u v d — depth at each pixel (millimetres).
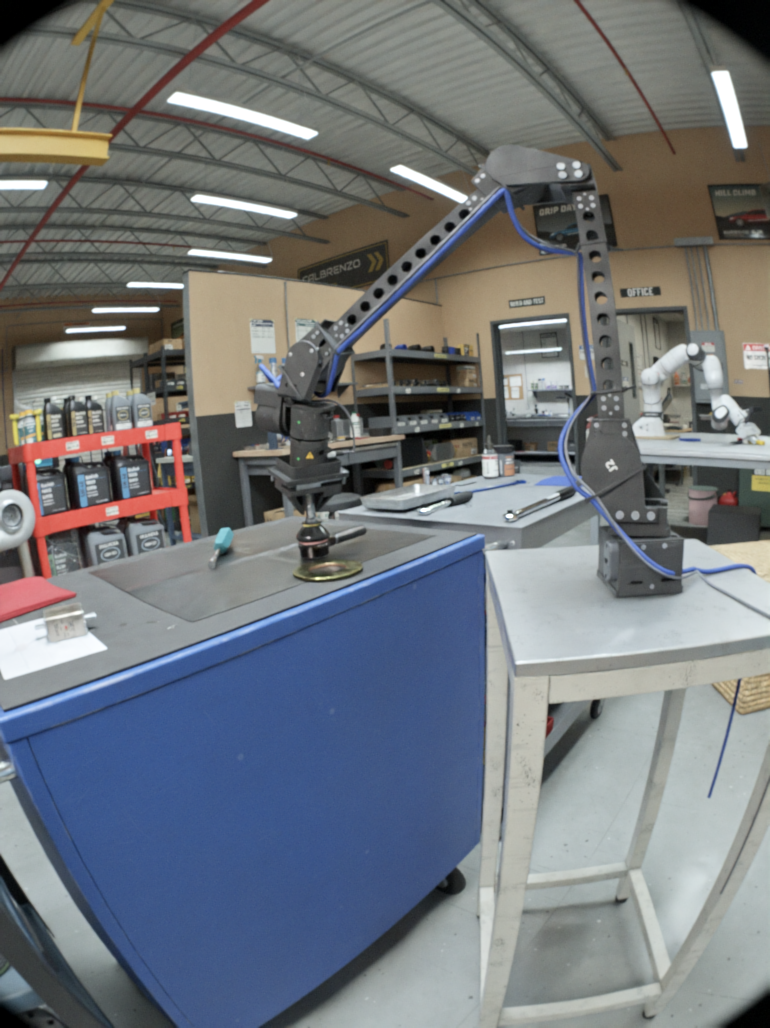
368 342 5505
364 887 793
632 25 2361
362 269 7077
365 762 768
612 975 752
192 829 540
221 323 4166
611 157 4245
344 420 5071
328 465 828
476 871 1174
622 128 4197
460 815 1015
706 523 4499
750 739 1458
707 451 2053
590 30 2588
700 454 2075
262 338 4496
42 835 530
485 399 6345
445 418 5798
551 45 2887
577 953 843
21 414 2245
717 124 3574
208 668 558
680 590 588
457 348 5952
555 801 1408
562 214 5144
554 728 1374
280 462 828
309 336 752
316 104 4038
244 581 764
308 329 4878
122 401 2589
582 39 2748
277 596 693
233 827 586
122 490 2648
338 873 740
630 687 468
